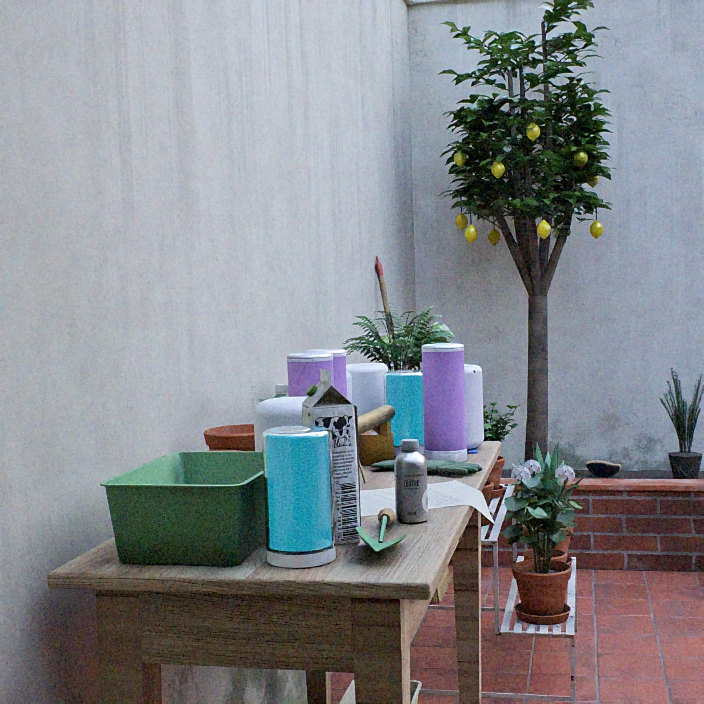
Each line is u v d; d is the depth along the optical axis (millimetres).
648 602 3865
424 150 4953
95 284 1714
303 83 3033
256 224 2570
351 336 3602
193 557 1498
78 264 1658
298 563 1468
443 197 4505
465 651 2538
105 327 1747
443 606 3662
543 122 4172
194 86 2172
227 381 2341
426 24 4909
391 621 1442
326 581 1407
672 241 4750
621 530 4296
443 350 2273
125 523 1511
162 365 1981
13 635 1451
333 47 3413
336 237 3407
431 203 4964
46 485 1547
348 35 3639
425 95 4934
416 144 4959
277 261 2742
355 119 3729
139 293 1884
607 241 4809
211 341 2245
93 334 1704
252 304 2528
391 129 4440
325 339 3238
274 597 1473
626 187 4775
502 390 4957
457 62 4892
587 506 4317
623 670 3201
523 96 4292
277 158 2759
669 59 4698
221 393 2301
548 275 4448
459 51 4887
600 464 4685
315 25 3184
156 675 1575
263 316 2613
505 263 4912
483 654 3378
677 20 4679
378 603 1444
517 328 4922
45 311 1553
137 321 1873
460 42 4883
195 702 2117
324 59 3289
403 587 1384
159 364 1967
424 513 1727
